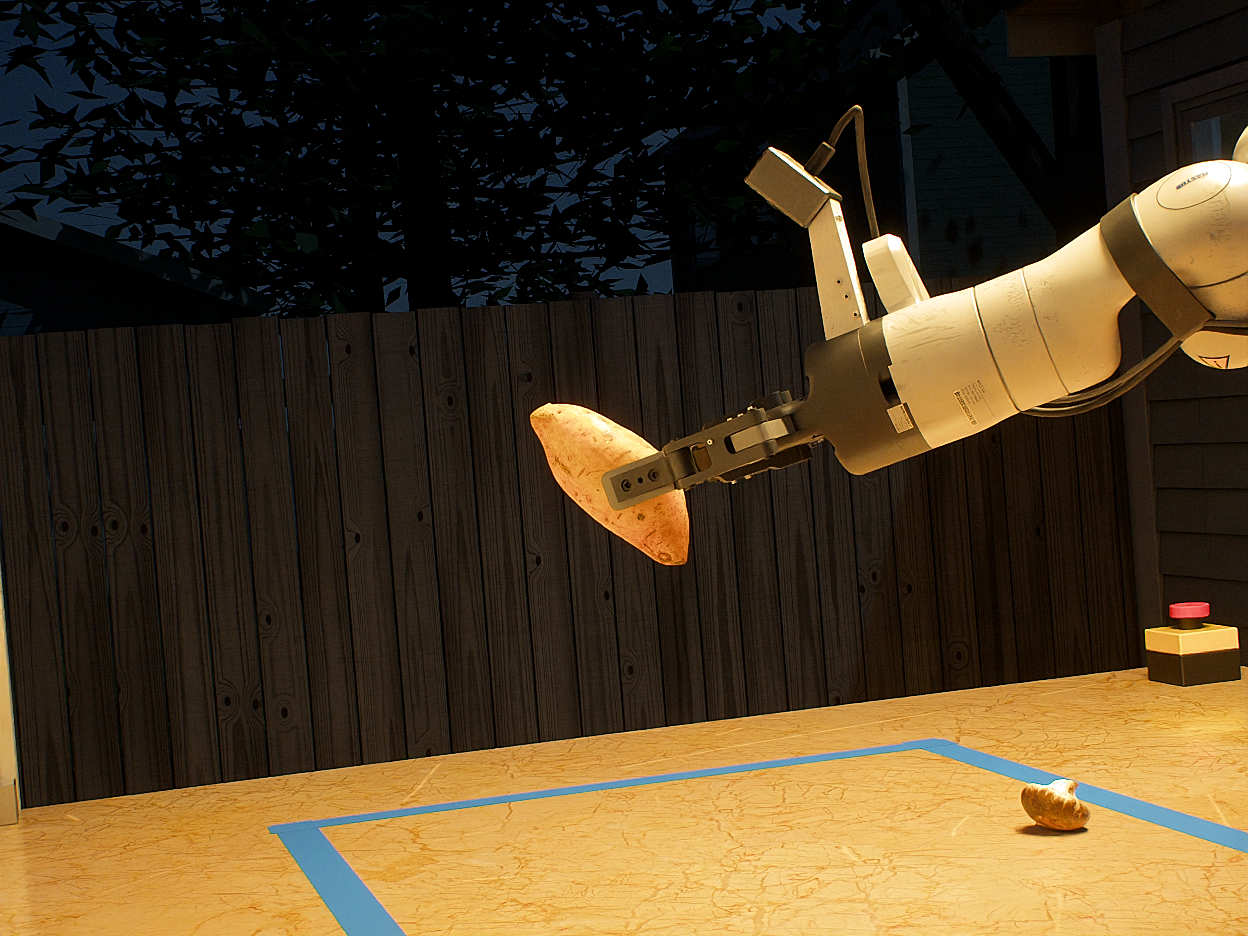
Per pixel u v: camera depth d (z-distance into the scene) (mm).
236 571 6241
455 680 6448
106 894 1469
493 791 1759
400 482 6396
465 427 6460
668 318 6667
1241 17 6366
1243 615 6601
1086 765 1662
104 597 6122
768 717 2056
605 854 1465
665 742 1950
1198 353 1017
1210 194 973
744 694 6744
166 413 6179
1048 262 1022
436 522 6430
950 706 2034
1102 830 1415
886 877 1325
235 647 6240
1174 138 6727
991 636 7021
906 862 1364
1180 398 6834
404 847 1548
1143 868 1296
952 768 1694
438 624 6432
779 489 6784
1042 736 1816
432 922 1302
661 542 1086
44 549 6071
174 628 6184
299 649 6299
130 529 6146
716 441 1028
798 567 6804
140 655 6154
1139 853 1338
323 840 1601
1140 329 7030
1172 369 6885
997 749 1768
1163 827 1410
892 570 6908
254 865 1528
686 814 1588
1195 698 1964
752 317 6756
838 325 1058
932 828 1465
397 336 6394
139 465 6154
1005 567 7038
